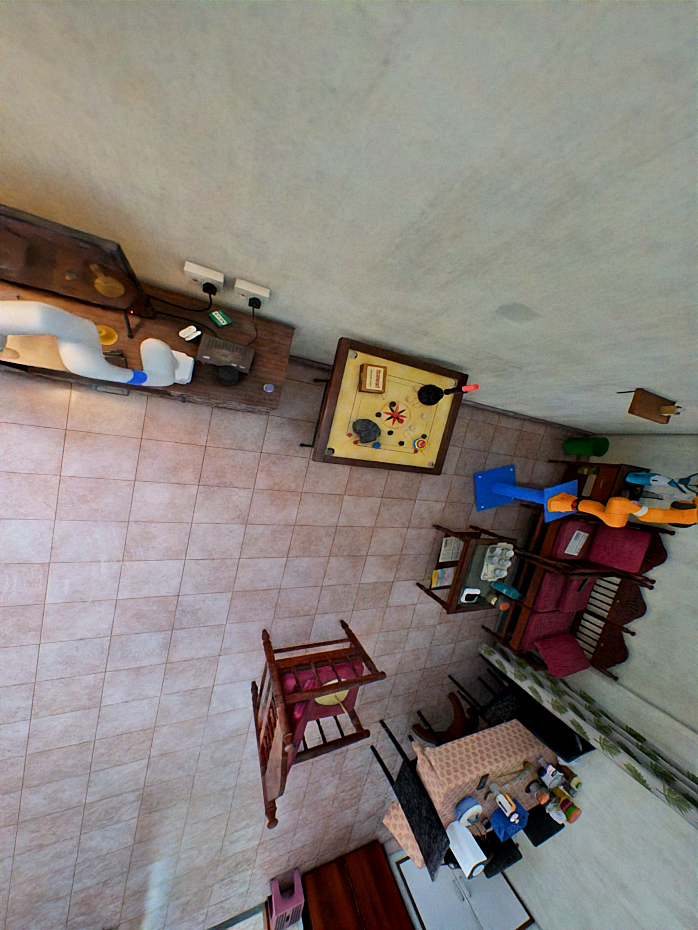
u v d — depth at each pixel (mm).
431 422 1541
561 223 587
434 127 449
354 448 1405
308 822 2686
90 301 964
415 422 1504
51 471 1490
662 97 379
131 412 1565
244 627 2060
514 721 2763
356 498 2189
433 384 1499
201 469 1750
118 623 1750
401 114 438
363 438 1357
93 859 1987
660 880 2154
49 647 1642
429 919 2692
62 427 1471
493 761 2354
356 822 2940
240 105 455
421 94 410
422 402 1482
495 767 2310
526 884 2888
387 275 834
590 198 527
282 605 2137
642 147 438
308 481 2019
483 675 3248
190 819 2210
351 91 418
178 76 428
